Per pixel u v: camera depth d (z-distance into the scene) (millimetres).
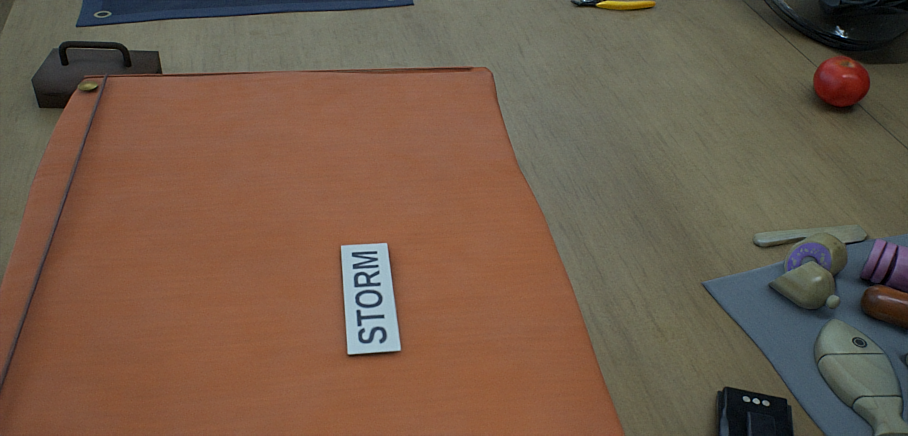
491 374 560
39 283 606
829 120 1053
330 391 542
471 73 889
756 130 1025
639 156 968
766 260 836
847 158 987
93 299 596
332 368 557
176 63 1078
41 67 981
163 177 714
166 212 676
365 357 565
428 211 693
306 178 718
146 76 851
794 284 768
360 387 545
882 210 911
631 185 923
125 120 772
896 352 746
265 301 603
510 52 1149
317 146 759
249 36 1145
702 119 1039
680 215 886
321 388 543
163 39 1126
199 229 659
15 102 988
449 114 813
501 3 1269
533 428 528
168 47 1110
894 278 790
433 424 526
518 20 1227
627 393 695
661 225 871
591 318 760
